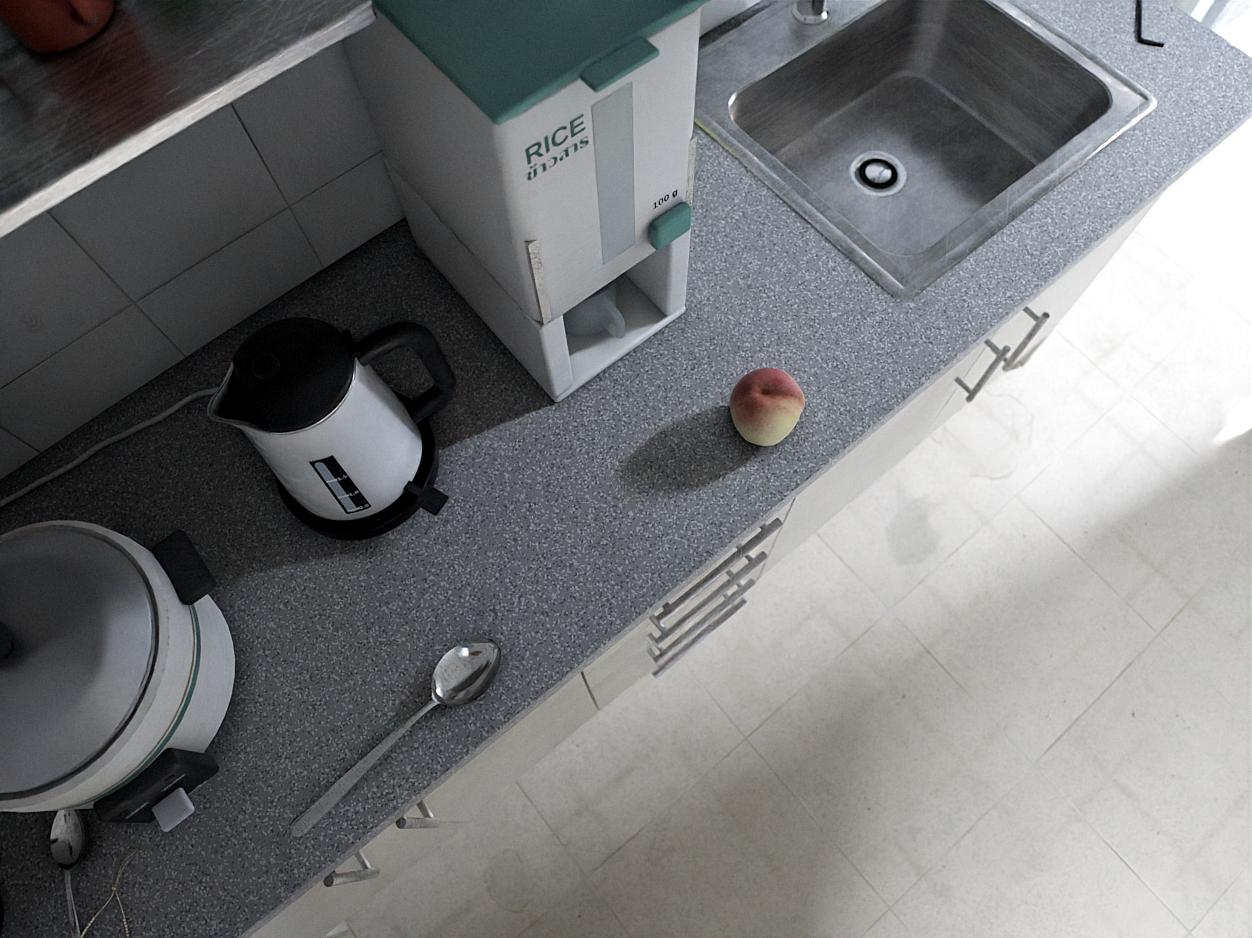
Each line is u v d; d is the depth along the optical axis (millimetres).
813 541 1836
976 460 1901
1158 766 1640
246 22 569
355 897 1320
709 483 947
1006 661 1727
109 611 699
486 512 939
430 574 913
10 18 534
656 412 982
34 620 688
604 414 982
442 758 839
